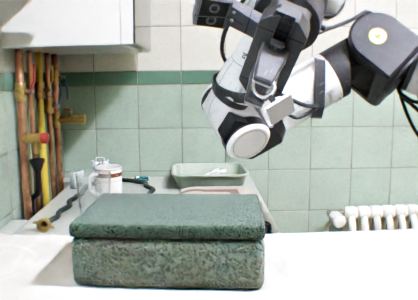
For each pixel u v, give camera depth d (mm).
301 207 1752
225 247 226
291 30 510
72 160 1708
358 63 813
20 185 1260
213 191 1401
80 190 1460
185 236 226
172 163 1718
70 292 228
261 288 232
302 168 1731
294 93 801
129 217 240
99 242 229
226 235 225
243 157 802
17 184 1238
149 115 1691
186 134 1703
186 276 229
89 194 1457
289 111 505
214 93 764
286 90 804
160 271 230
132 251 229
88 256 230
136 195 284
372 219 1691
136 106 1685
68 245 293
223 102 759
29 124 1338
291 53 531
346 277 243
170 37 1652
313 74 803
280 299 220
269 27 516
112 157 1710
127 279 231
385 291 225
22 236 309
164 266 229
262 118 816
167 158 1715
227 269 228
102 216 241
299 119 826
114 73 1667
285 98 486
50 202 1362
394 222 1707
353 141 1720
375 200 1755
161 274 230
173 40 1654
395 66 764
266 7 589
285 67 547
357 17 785
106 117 1688
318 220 1761
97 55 1656
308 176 1735
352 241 297
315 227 1765
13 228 1119
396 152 1730
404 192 1753
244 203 265
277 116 502
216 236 226
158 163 1717
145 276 230
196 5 569
